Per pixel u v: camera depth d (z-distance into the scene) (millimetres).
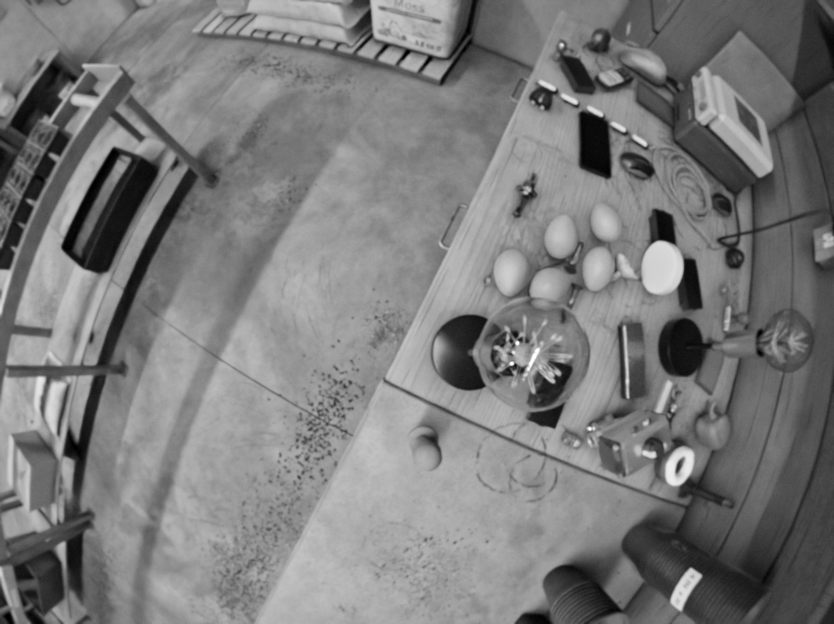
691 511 459
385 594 467
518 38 1403
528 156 565
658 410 495
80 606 1107
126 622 1128
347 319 1392
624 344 498
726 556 302
